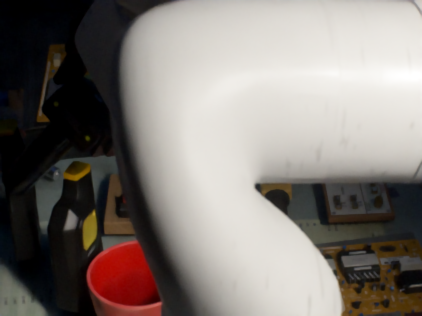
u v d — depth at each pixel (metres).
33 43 1.756
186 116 0.457
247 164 0.478
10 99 1.472
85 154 1.507
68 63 1.070
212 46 0.467
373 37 0.481
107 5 0.984
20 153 1.239
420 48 0.481
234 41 0.470
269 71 0.468
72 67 1.080
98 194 1.428
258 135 0.473
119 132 0.471
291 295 0.482
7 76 1.668
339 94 0.472
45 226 1.373
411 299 1.209
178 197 0.455
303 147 0.479
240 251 0.463
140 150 0.460
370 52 0.477
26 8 1.865
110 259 1.160
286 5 0.488
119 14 0.949
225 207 0.459
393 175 0.503
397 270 1.252
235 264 0.464
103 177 1.460
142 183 0.462
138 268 1.178
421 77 0.478
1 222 1.383
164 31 0.472
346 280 1.240
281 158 0.482
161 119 0.456
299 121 0.473
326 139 0.478
